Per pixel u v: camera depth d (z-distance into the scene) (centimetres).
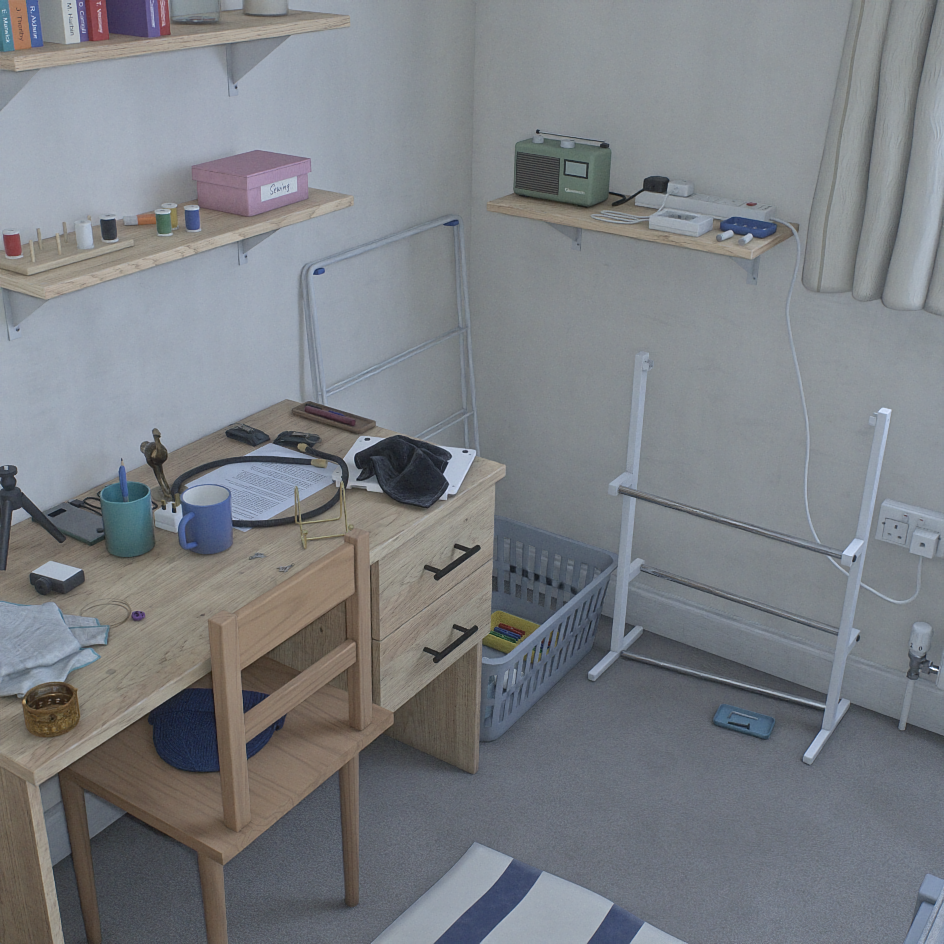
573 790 266.7
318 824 255.6
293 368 267.7
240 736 182.9
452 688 264.8
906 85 228.9
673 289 286.3
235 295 246.8
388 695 227.1
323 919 232.7
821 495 283.9
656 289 288.7
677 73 267.7
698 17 260.9
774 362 278.8
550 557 317.8
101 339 221.0
